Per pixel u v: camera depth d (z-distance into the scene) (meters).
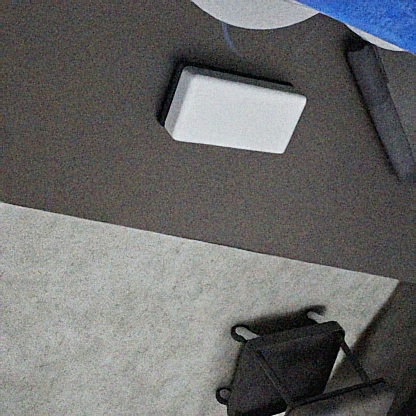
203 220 0.426
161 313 1.808
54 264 1.547
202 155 0.395
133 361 1.872
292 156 0.428
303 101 0.374
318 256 0.500
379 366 2.522
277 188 0.439
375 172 0.473
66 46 0.319
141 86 0.350
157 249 1.664
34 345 1.668
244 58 0.368
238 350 2.063
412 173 0.466
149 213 0.403
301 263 1.951
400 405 2.799
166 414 2.091
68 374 1.785
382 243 0.526
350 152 0.450
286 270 1.939
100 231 1.551
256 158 0.415
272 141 0.381
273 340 1.914
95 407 1.916
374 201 0.491
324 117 0.421
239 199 0.429
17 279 1.525
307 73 0.394
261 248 0.466
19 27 0.304
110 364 1.837
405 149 0.449
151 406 2.032
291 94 0.369
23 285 1.543
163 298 1.777
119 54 0.334
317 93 0.406
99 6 0.315
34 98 0.328
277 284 1.959
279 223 0.459
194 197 0.411
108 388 1.892
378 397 1.802
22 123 0.332
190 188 0.406
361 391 1.804
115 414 1.976
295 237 0.475
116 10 0.320
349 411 1.758
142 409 2.020
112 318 1.736
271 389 2.106
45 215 1.458
